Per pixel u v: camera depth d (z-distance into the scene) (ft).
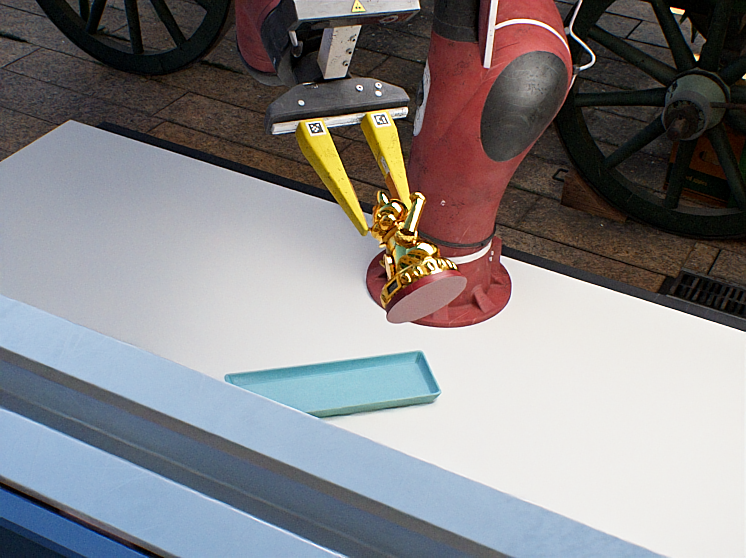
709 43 10.089
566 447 4.612
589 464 4.539
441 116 4.826
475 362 5.021
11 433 0.632
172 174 6.203
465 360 5.029
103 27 14.422
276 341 5.077
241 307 5.267
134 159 6.314
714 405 4.863
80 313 5.177
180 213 5.891
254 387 4.793
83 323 5.120
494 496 0.609
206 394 0.664
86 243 5.631
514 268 5.624
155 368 0.681
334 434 0.642
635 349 5.148
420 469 0.623
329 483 0.612
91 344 0.697
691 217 10.971
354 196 3.500
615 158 11.057
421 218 5.057
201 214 5.892
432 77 4.781
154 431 0.654
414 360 4.967
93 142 6.446
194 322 5.161
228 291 5.363
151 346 5.010
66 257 5.527
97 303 5.243
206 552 0.570
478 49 4.667
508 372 4.976
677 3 11.434
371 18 3.467
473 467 4.496
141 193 6.031
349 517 0.612
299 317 5.226
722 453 4.627
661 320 5.333
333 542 0.617
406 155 12.190
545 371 4.993
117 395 0.661
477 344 5.125
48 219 5.789
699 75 10.178
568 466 4.525
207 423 0.645
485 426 4.690
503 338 5.168
